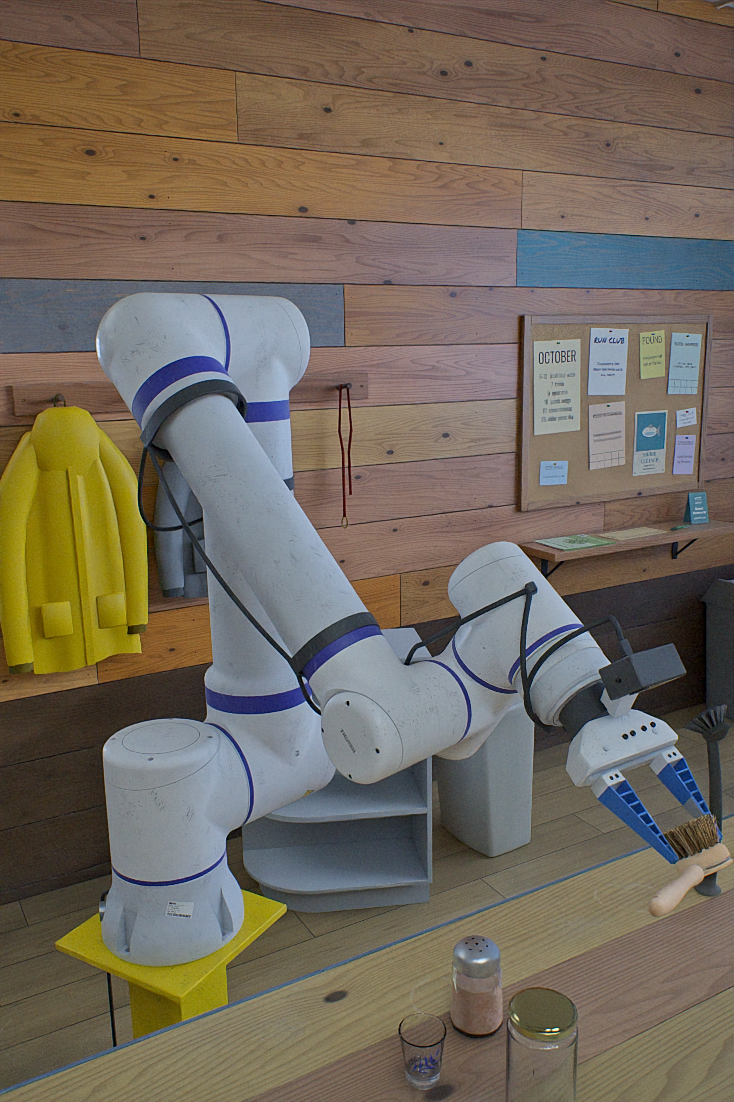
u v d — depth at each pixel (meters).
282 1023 1.092
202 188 3.059
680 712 4.678
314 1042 1.062
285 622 1.023
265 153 3.142
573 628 0.977
